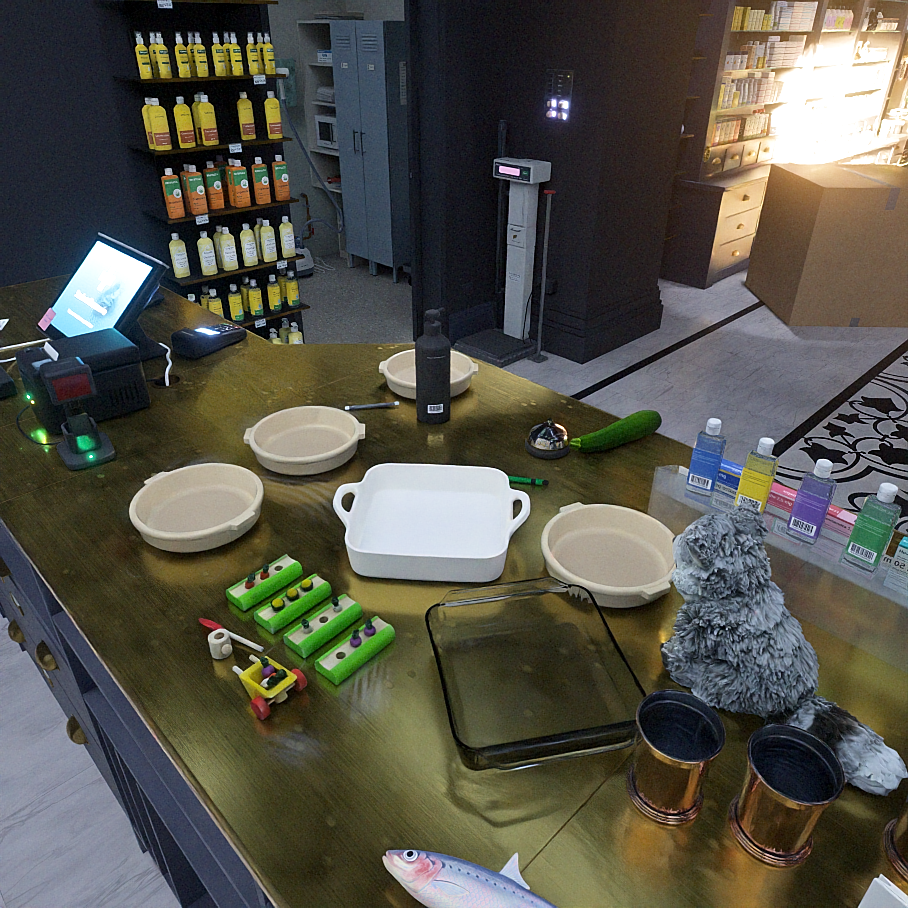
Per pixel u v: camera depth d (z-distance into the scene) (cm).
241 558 105.4
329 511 115.8
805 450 346.5
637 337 467.8
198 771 75.4
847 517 95.2
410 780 74.6
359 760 76.6
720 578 79.4
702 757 72.1
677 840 69.3
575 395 396.4
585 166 386.6
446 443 134.8
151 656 89.0
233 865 95.4
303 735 79.3
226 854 96.6
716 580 78.8
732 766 76.3
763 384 410.4
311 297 535.6
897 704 83.5
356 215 566.2
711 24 486.1
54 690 193.1
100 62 263.4
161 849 141.7
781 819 64.1
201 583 100.7
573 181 395.5
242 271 306.6
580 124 379.7
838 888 65.6
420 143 398.8
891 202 447.9
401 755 77.2
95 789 190.7
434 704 83.0
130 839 179.1
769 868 67.1
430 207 411.4
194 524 110.7
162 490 115.6
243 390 153.7
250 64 279.7
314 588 97.0
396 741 78.7
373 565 99.7
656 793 69.5
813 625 94.4
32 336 179.3
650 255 449.5
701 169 528.3
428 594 99.0
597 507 109.6
